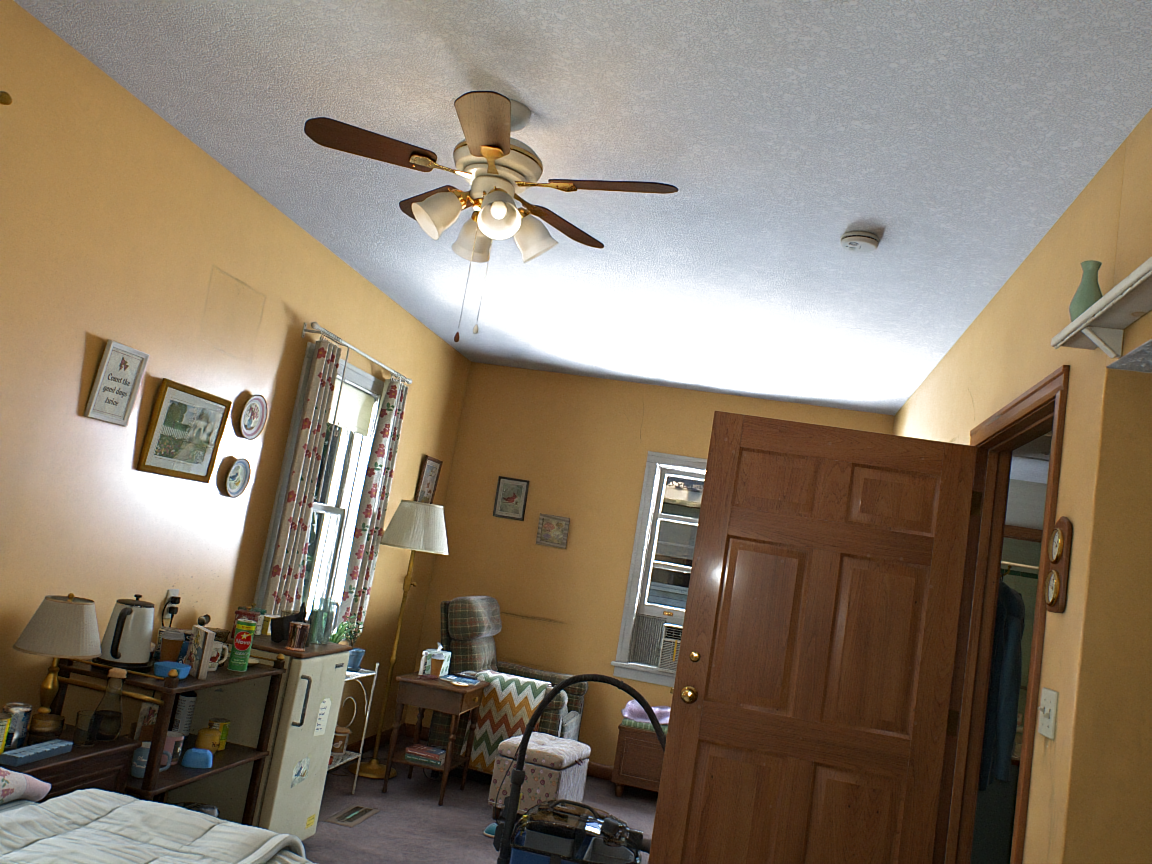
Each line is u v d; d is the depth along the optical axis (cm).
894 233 318.7
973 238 311.9
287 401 433.1
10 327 273.3
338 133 256.8
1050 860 217.9
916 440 355.7
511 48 240.8
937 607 345.3
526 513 654.1
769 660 351.1
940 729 338.7
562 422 660.0
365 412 518.0
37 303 281.9
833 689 346.6
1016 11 193.5
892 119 244.5
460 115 229.9
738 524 360.5
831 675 347.7
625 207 335.6
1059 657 231.0
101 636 330.0
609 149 290.4
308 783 390.1
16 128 266.0
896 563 350.3
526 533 651.8
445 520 663.9
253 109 304.9
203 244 356.4
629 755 573.8
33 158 273.2
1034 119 233.2
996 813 420.4
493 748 536.7
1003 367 331.8
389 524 547.6
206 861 197.1
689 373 595.8
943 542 348.5
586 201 336.1
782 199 306.2
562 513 649.5
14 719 259.1
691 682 353.9
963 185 275.0
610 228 359.4
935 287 364.6
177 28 259.6
